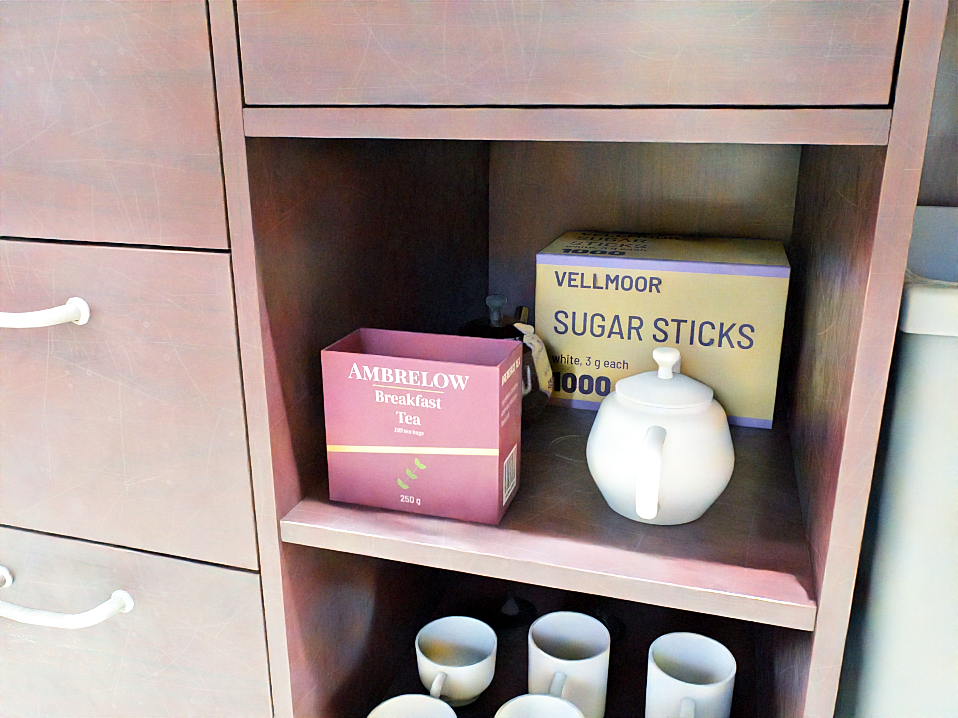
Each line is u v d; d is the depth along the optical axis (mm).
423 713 775
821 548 514
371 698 825
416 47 474
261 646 649
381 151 730
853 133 420
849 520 480
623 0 434
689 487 577
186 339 583
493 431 583
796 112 425
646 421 580
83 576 686
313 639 685
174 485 627
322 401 662
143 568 663
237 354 575
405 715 775
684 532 595
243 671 663
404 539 585
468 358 645
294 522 609
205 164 537
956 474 520
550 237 1061
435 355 652
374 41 480
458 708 843
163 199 555
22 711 764
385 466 619
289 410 611
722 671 794
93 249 584
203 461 611
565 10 444
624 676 891
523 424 769
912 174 418
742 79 428
